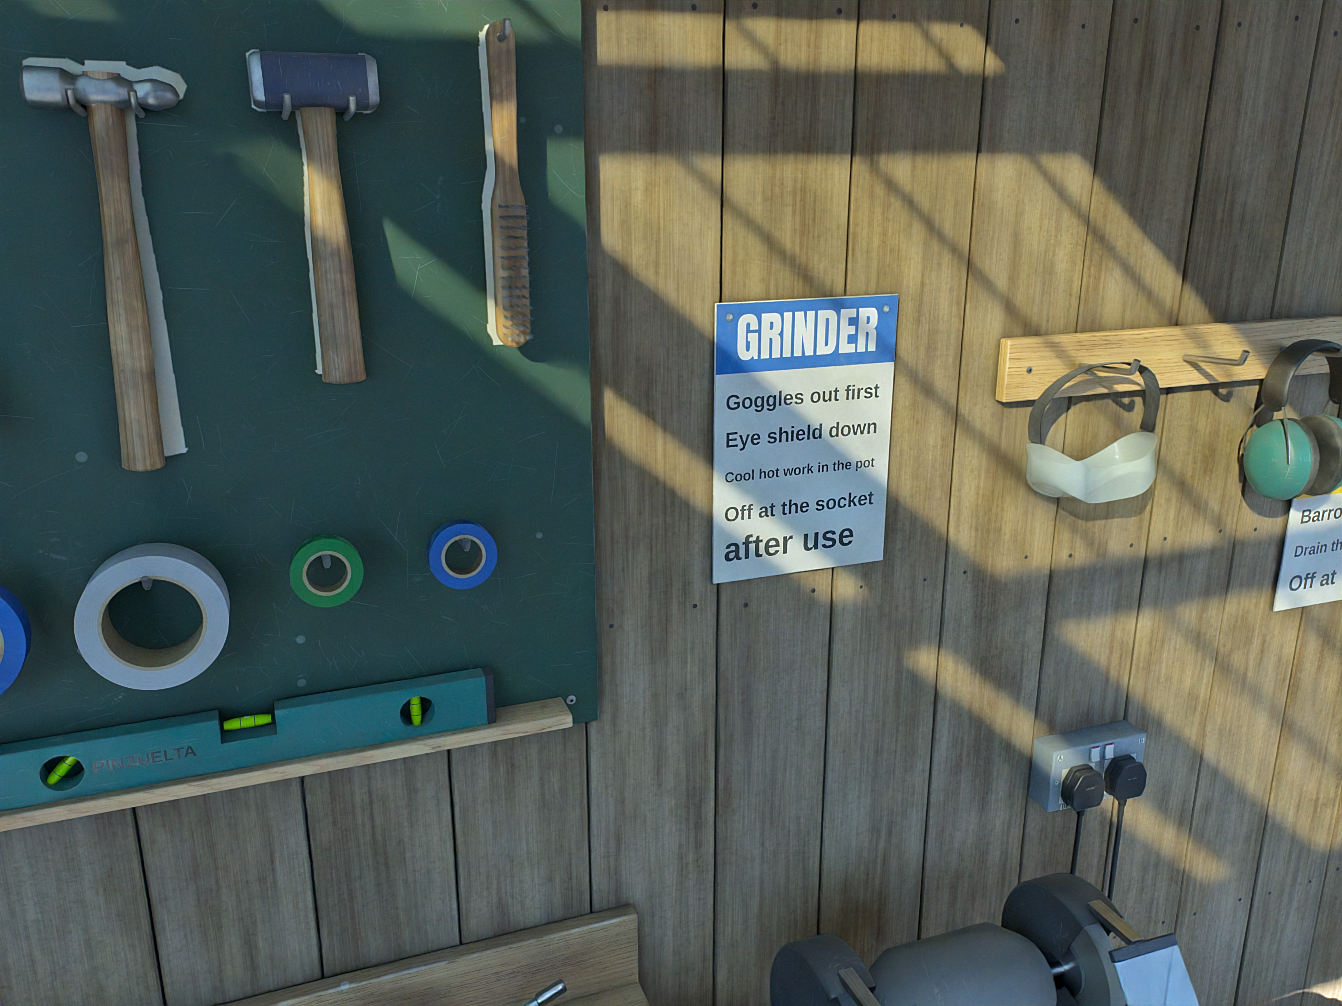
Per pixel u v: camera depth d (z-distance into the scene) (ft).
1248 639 4.991
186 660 3.067
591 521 3.624
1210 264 4.318
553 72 3.191
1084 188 4.018
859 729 4.351
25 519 3.034
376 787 3.699
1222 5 4.019
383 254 3.166
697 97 3.429
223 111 2.928
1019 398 4.095
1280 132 4.257
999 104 3.802
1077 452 4.350
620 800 4.052
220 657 3.324
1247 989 5.706
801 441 3.875
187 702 3.327
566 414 3.492
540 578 3.617
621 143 3.386
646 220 3.481
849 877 4.548
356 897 3.787
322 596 3.209
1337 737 5.398
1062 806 4.673
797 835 4.396
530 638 3.665
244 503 3.223
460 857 3.883
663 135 3.425
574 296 3.395
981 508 4.260
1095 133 3.969
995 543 4.331
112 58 2.811
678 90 3.403
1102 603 4.621
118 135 2.785
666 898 4.250
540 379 3.430
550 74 3.190
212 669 3.325
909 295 3.887
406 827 3.779
